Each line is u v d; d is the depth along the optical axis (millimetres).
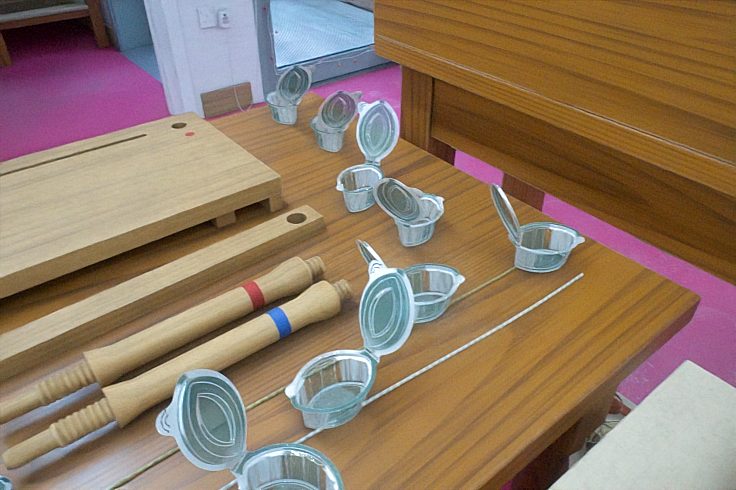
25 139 2551
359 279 570
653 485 391
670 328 526
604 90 583
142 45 3608
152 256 602
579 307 536
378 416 438
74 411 442
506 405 446
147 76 3192
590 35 572
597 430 1008
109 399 411
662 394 454
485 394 454
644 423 432
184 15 2452
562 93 623
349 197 697
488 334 506
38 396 426
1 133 2602
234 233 636
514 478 704
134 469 402
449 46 729
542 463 653
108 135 739
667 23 510
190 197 614
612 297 547
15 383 465
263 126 863
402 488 390
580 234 632
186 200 609
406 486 391
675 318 525
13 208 597
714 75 496
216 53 2623
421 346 497
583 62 590
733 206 560
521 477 686
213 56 2620
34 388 431
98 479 396
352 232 637
